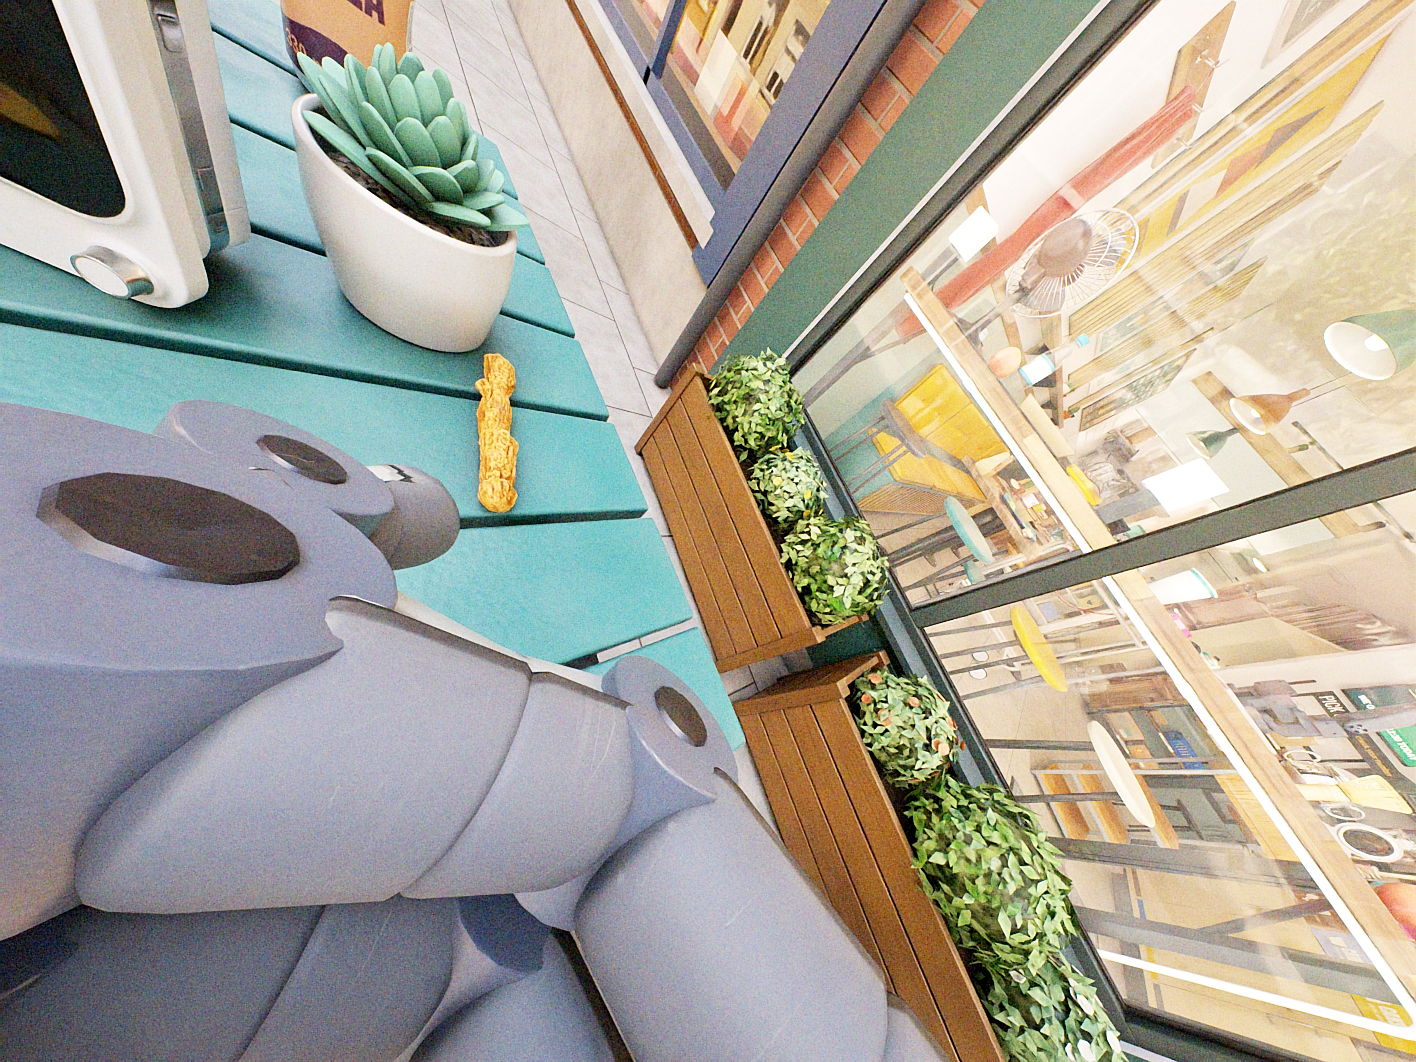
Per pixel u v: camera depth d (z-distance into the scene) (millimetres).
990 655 3067
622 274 1900
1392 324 1146
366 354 176
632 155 1746
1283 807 692
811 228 1133
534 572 180
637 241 1776
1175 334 2692
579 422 246
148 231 117
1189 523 670
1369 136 1469
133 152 104
